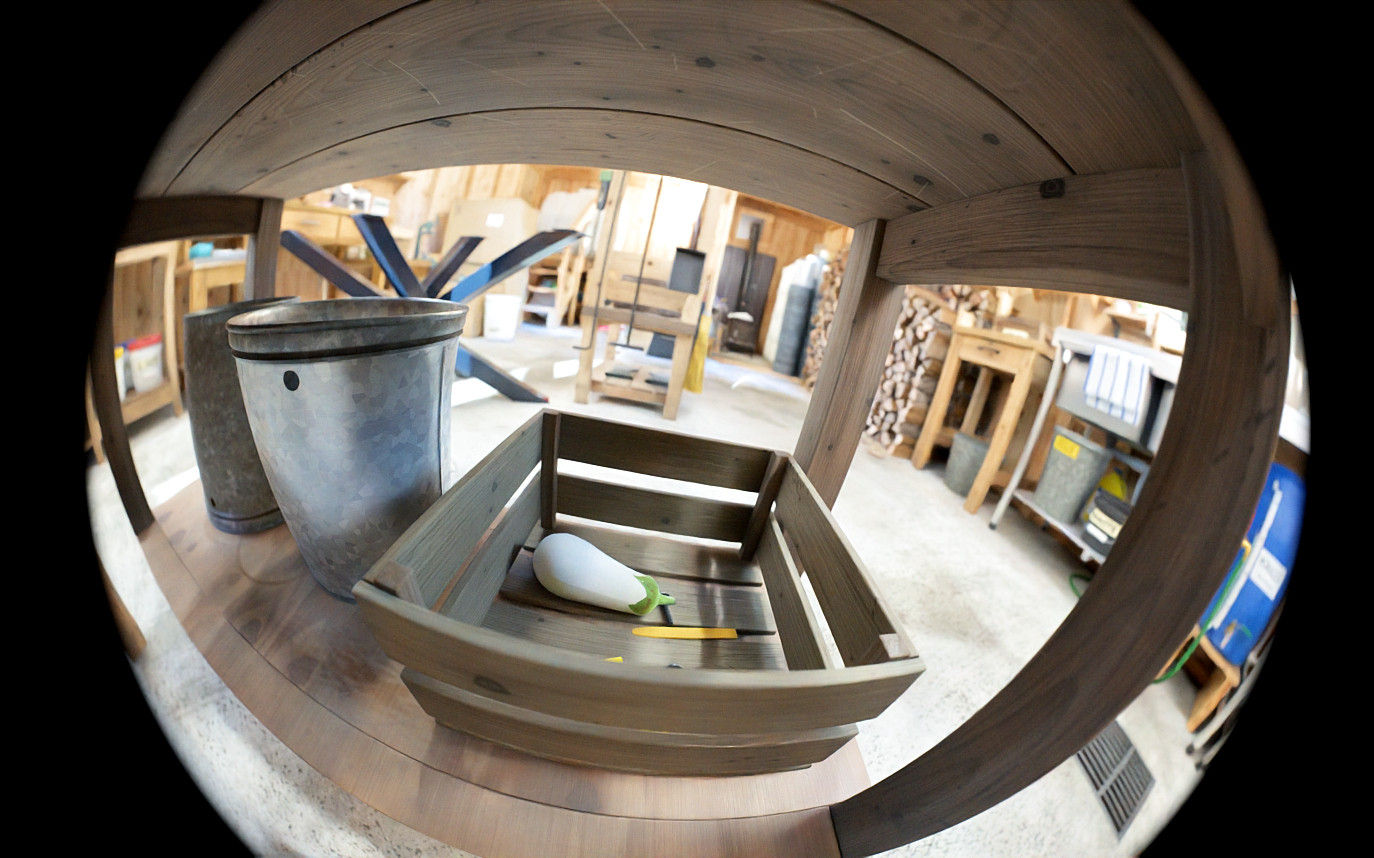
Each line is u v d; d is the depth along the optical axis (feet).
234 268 1.657
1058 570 2.864
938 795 0.355
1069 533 2.512
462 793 0.464
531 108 0.704
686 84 0.576
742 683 0.492
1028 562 3.016
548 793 0.565
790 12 0.287
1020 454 5.147
